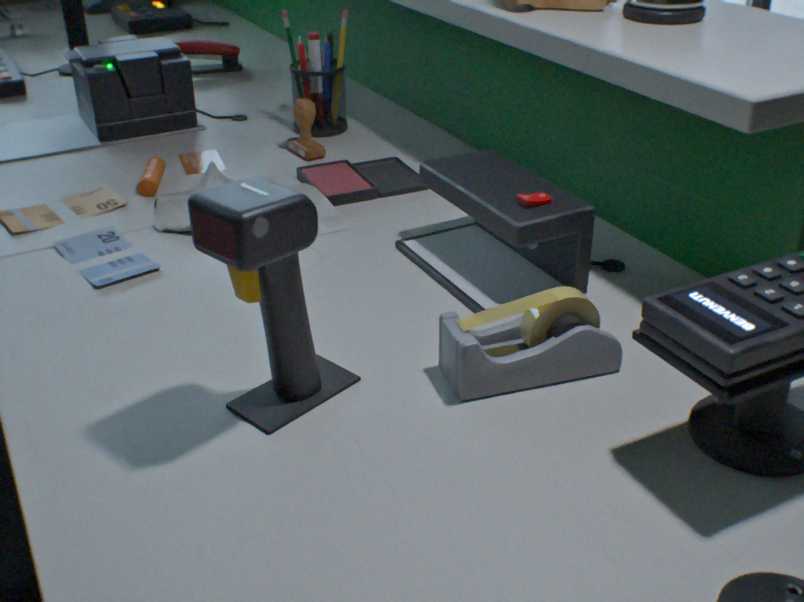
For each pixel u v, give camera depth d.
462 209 0.922
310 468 0.686
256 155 1.284
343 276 0.958
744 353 0.586
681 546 0.609
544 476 0.674
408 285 0.938
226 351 0.832
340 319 0.880
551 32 0.922
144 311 0.900
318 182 1.154
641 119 0.978
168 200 1.125
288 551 0.611
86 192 1.168
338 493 0.661
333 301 0.911
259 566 0.599
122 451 0.707
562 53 0.913
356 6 1.541
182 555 0.609
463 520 0.634
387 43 1.470
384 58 1.492
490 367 0.747
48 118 1.436
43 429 0.734
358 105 1.483
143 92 1.331
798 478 0.667
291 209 0.653
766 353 0.597
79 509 0.650
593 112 1.047
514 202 0.882
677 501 0.648
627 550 0.607
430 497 0.655
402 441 0.713
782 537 0.615
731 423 0.713
